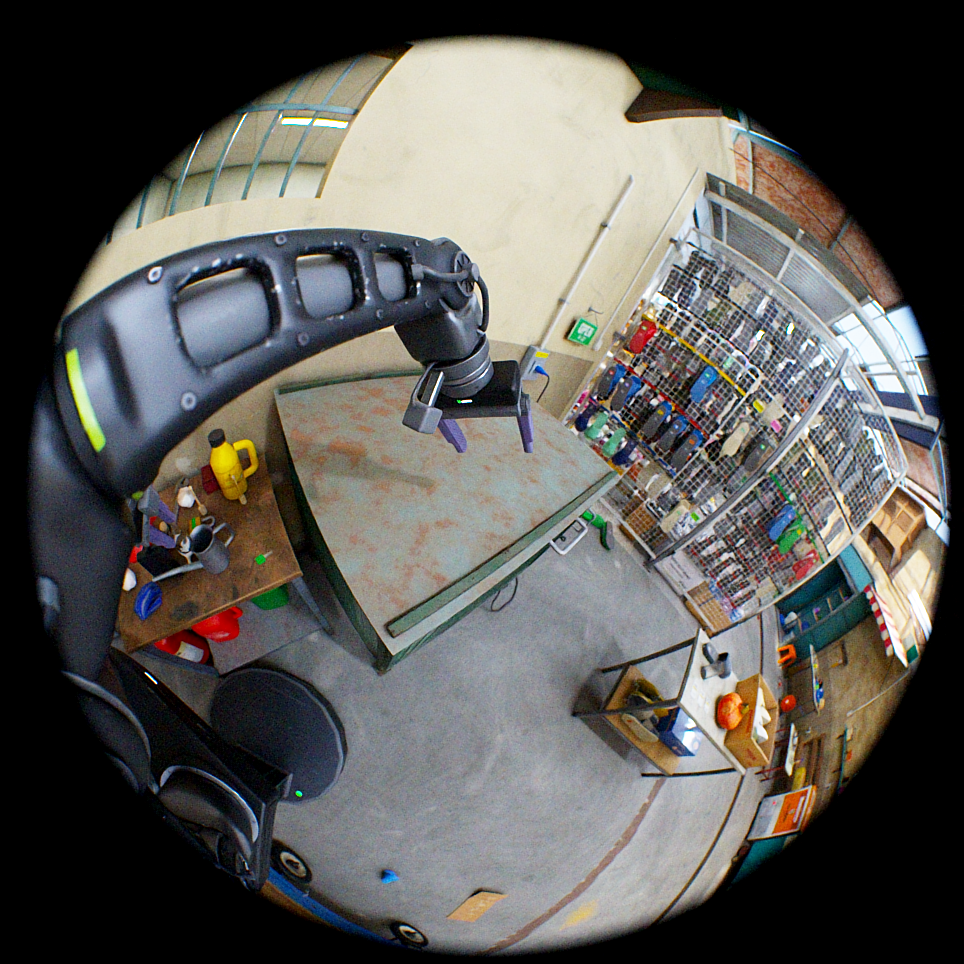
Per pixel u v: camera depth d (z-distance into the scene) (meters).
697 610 1.948
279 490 0.870
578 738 1.056
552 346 1.388
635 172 0.467
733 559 1.638
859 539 1.627
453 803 0.660
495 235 0.630
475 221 0.549
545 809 0.701
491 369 0.253
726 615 1.793
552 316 1.170
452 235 0.561
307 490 0.435
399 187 0.342
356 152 0.187
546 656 1.381
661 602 2.025
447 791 0.704
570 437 0.995
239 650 0.642
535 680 1.258
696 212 0.815
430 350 0.203
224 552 0.426
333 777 0.472
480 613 1.437
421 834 0.482
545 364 1.495
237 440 0.597
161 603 0.268
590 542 2.187
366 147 0.185
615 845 0.464
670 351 1.643
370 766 0.686
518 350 1.240
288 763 0.429
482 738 0.955
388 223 0.427
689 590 2.078
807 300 0.717
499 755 0.907
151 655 0.207
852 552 1.510
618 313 1.510
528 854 0.456
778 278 0.866
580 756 0.973
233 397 0.055
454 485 0.592
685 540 1.925
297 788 0.367
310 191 0.967
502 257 0.728
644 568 2.243
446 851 0.427
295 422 0.527
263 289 0.052
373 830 0.428
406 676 1.062
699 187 0.549
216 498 0.512
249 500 0.566
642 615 1.845
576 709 1.187
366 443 0.573
